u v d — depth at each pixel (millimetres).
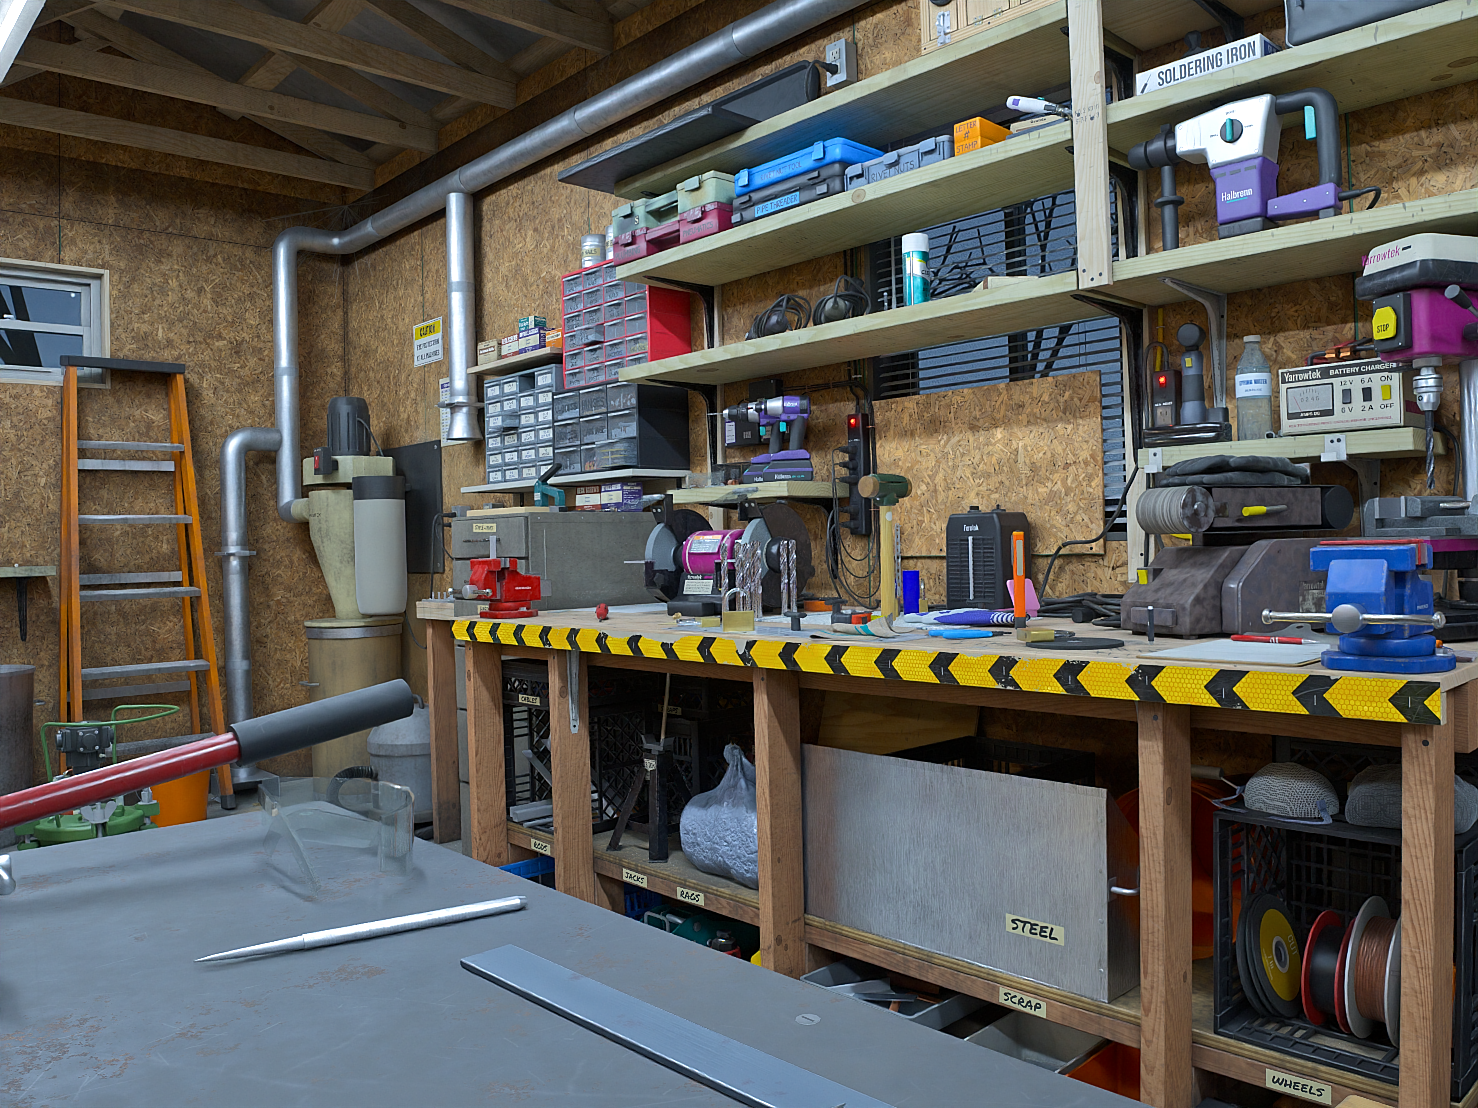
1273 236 1887
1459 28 1688
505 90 4120
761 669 2135
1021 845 1831
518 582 2886
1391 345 1697
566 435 3687
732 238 2854
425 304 4699
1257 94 1962
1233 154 1946
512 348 3919
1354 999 1503
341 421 4652
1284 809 1554
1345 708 1340
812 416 3083
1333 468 2093
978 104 2584
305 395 5128
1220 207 1965
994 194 2494
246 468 4940
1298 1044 1540
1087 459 2463
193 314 4786
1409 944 1316
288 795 4757
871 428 2912
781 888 2148
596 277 3617
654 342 3346
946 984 1944
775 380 3136
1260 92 1953
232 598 4719
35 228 4360
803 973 2187
